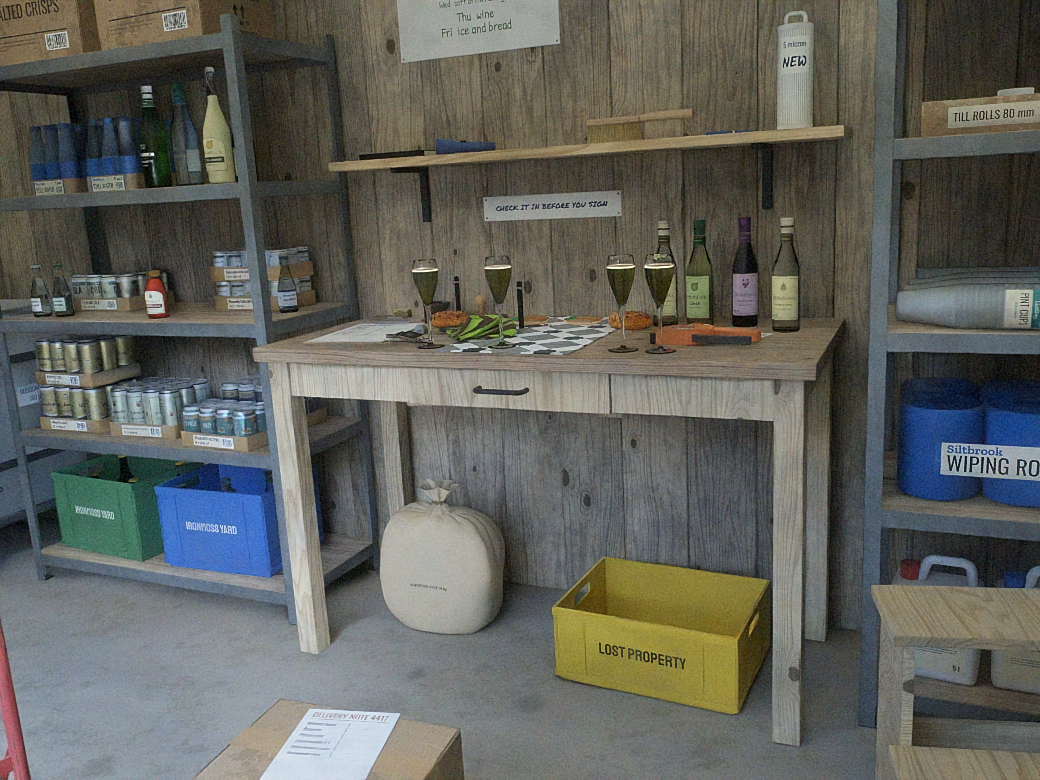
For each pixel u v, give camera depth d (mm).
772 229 2370
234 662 2523
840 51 2217
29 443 3032
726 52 2324
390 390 2263
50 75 2890
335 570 2874
